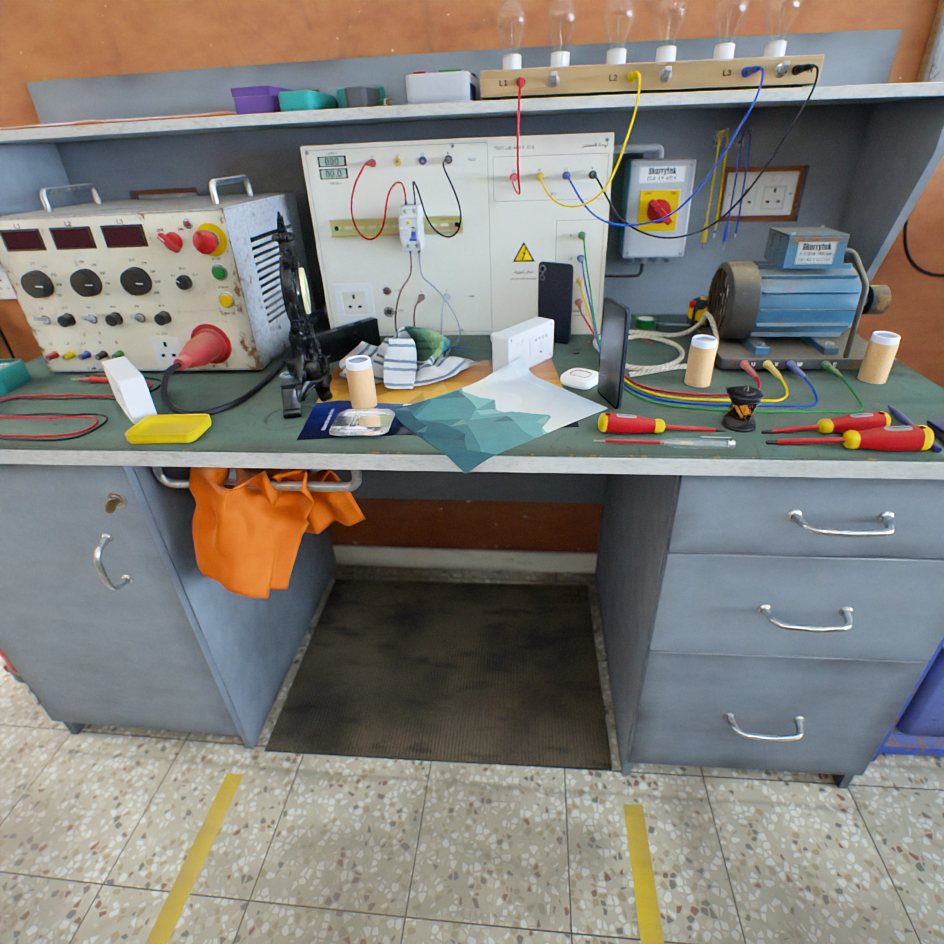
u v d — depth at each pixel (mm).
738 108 1079
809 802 1122
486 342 1167
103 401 976
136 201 1153
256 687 1289
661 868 1032
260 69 1121
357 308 1208
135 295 980
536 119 1122
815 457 716
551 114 1092
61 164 1248
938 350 1301
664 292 1275
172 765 1246
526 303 1168
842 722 1007
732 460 727
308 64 1109
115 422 896
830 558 820
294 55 1122
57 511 920
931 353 1306
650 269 1252
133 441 819
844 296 927
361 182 1076
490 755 1237
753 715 1019
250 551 909
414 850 1077
